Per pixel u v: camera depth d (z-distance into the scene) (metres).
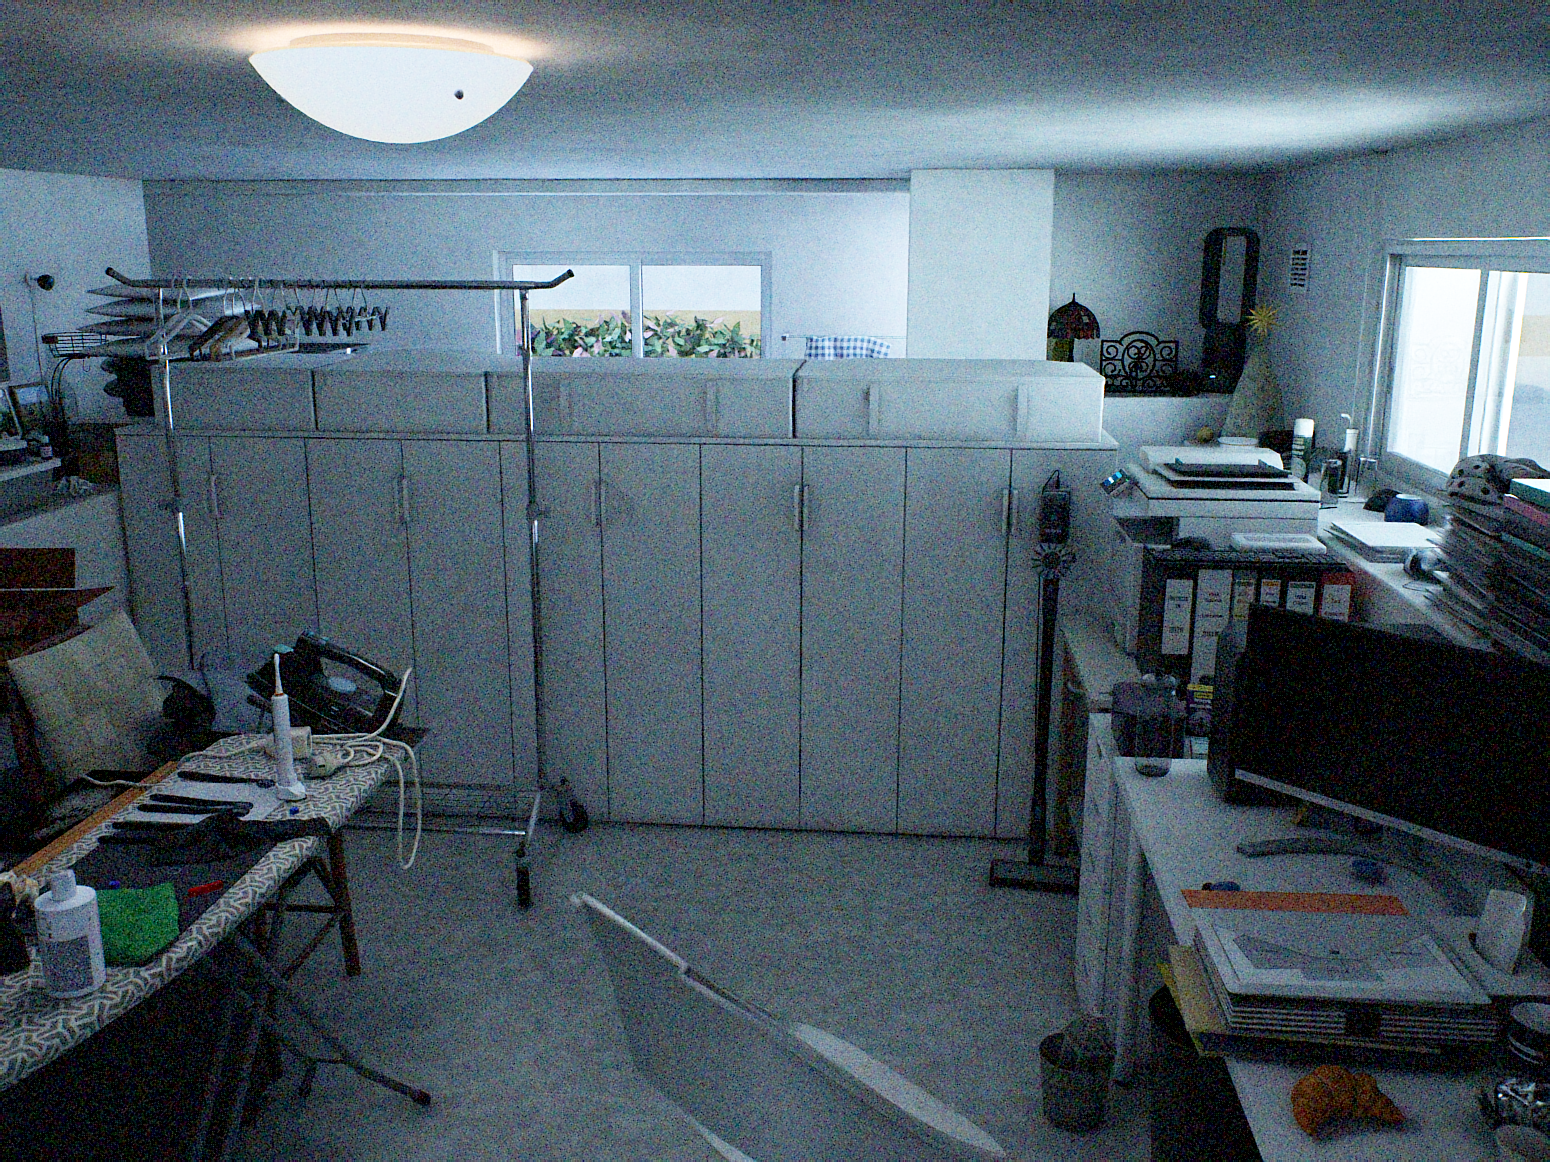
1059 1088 2.842
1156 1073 2.515
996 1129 2.873
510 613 4.253
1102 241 5.738
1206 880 2.352
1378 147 4.070
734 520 4.116
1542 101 2.767
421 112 1.952
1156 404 5.382
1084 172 5.499
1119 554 3.785
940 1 1.644
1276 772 2.491
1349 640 2.348
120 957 1.818
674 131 3.542
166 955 1.847
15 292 5.452
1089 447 3.964
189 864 2.109
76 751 2.943
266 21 1.801
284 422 4.200
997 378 3.968
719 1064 1.735
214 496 4.223
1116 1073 3.022
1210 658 3.250
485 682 4.314
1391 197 4.184
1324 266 4.842
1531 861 2.173
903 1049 3.158
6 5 1.683
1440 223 3.791
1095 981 3.083
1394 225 4.152
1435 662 2.242
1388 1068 1.815
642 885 3.964
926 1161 1.895
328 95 1.917
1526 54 2.089
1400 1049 1.812
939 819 4.273
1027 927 3.724
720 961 3.544
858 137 3.728
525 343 3.740
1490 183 3.471
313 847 2.221
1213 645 3.242
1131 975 2.955
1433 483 3.930
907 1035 3.214
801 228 7.030
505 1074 3.060
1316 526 3.482
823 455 4.045
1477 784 2.220
